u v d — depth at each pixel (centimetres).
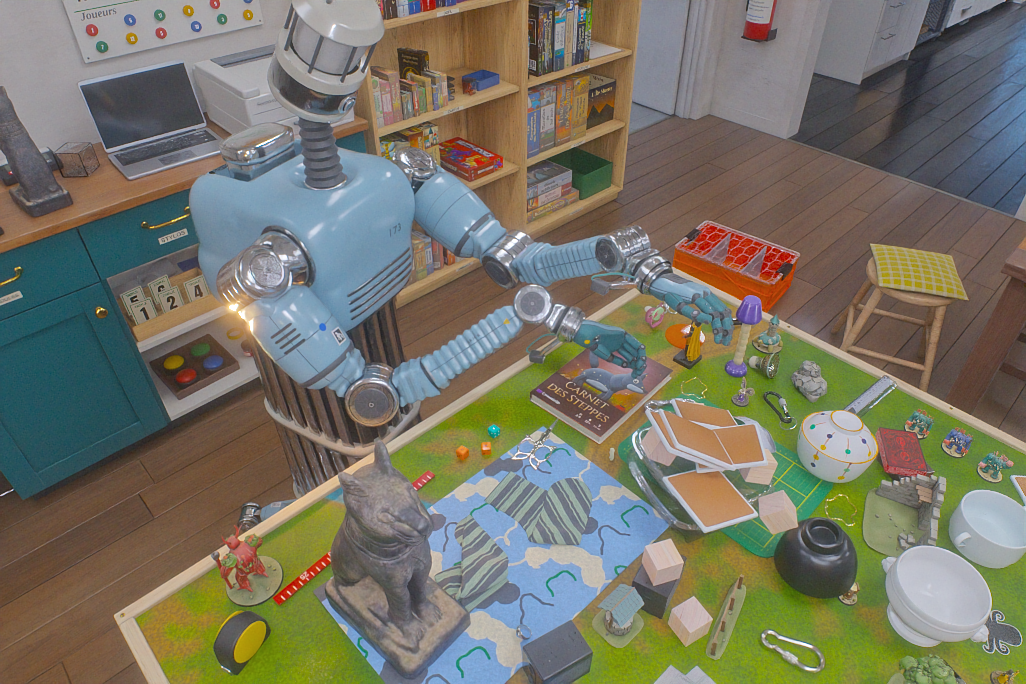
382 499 69.7
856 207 367.5
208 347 252.6
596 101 331.6
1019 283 188.8
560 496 105.5
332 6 94.8
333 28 94.6
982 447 114.3
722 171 400.7
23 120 197.6
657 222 353.3
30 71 193.2
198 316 224.5
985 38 636.6
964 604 86.9
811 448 104.8
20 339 183.1
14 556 198.0
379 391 114.5
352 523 74.0
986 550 94.2
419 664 83.1
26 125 198.8
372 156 127.6
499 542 99.7
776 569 96.5
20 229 171.1
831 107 486.8
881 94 507.8
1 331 178.0
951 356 270.6
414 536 68.5
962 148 431.5
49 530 205.4
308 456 161.0
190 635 88.5
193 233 203.9
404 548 74.6
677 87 457.7
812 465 106.0
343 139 225.4
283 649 87.2
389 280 131.1
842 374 128.8
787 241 339.2
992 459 107.8
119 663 173.9
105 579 192.8
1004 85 530.4
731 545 99.6
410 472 110.3
